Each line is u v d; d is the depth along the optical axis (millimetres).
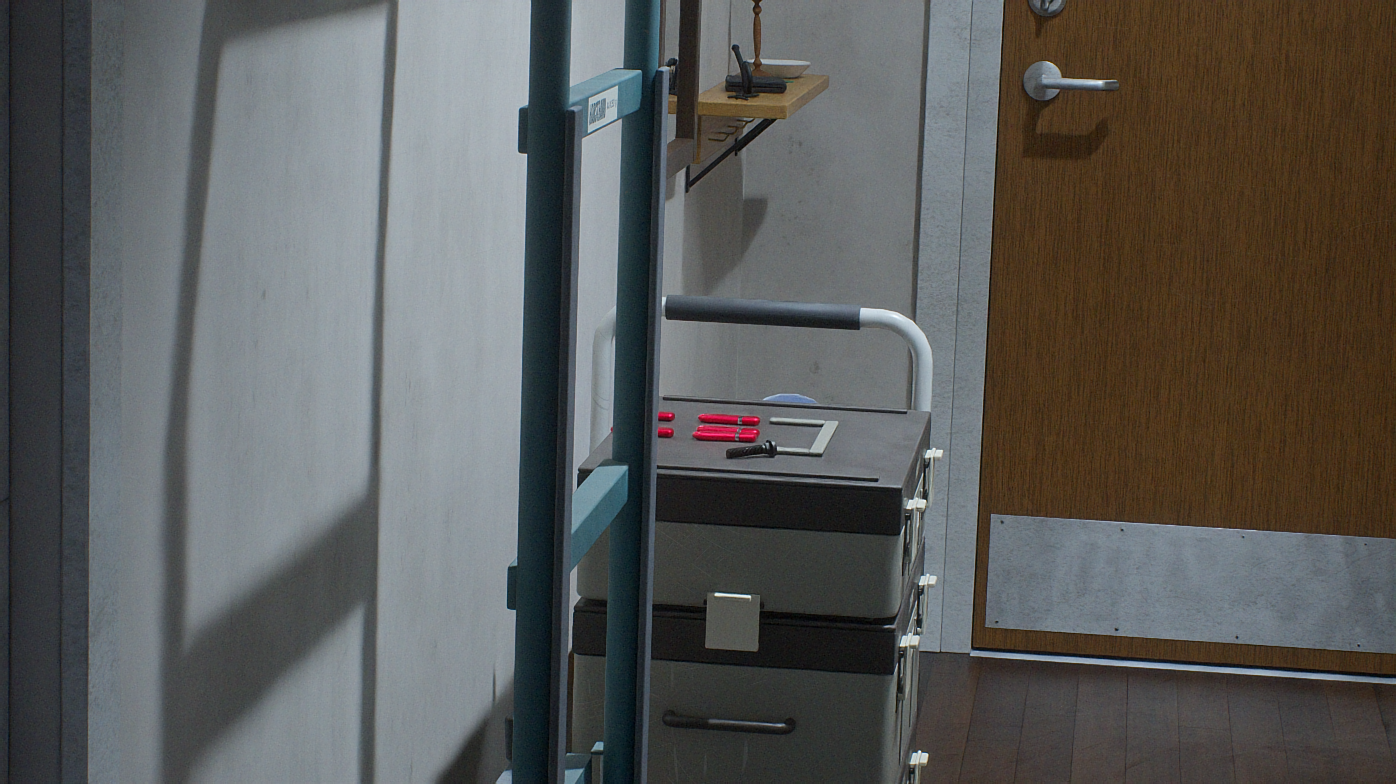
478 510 3459
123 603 2225
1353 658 5662
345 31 2757
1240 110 5538
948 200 5619
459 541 3367
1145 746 5196
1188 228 5580
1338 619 5653
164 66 2248
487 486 3502
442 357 3230
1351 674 5682
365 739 2986
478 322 3401
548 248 2534
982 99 5590
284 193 2588
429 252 3141
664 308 3731
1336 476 5615
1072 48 5557
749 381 5732
